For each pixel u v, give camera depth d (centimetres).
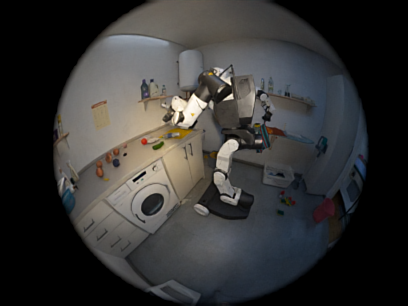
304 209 75.7
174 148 83.0
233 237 73.5
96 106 42.3
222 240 71.5
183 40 89.4
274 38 54.6
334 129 48.6
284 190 119.3
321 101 66.1
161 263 37.4
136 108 91.5
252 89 40.5
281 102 111.2
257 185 139.6
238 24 47.4
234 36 80.1
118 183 39.0
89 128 40.4
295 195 103.9
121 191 43.4
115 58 34.6
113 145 73.5
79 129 27.4
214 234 78.8
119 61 42.1
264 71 101.2
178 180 99.9
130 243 34.2
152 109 113.7
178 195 104.0
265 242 58.8
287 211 85.7
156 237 66.9
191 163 117.1
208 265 43.9
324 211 38.3
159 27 39.6
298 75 73.3
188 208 110.6
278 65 83.7
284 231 62.1
